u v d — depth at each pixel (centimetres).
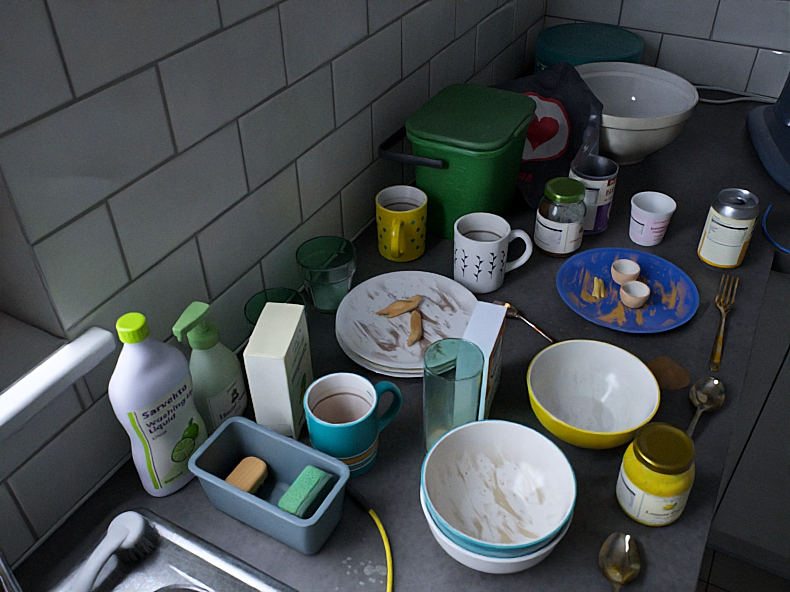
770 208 123.2
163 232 78.1
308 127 97.1
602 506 77.7
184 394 74.5
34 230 63.5
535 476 74.9
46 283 66.6
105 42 64.3
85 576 68.6
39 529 74.7
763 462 143.7
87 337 71.1
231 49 79.2
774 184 129.9
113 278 73.6
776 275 120.5
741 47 155.9
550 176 128.9
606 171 116.9
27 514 72.8
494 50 150.0
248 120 85.4
